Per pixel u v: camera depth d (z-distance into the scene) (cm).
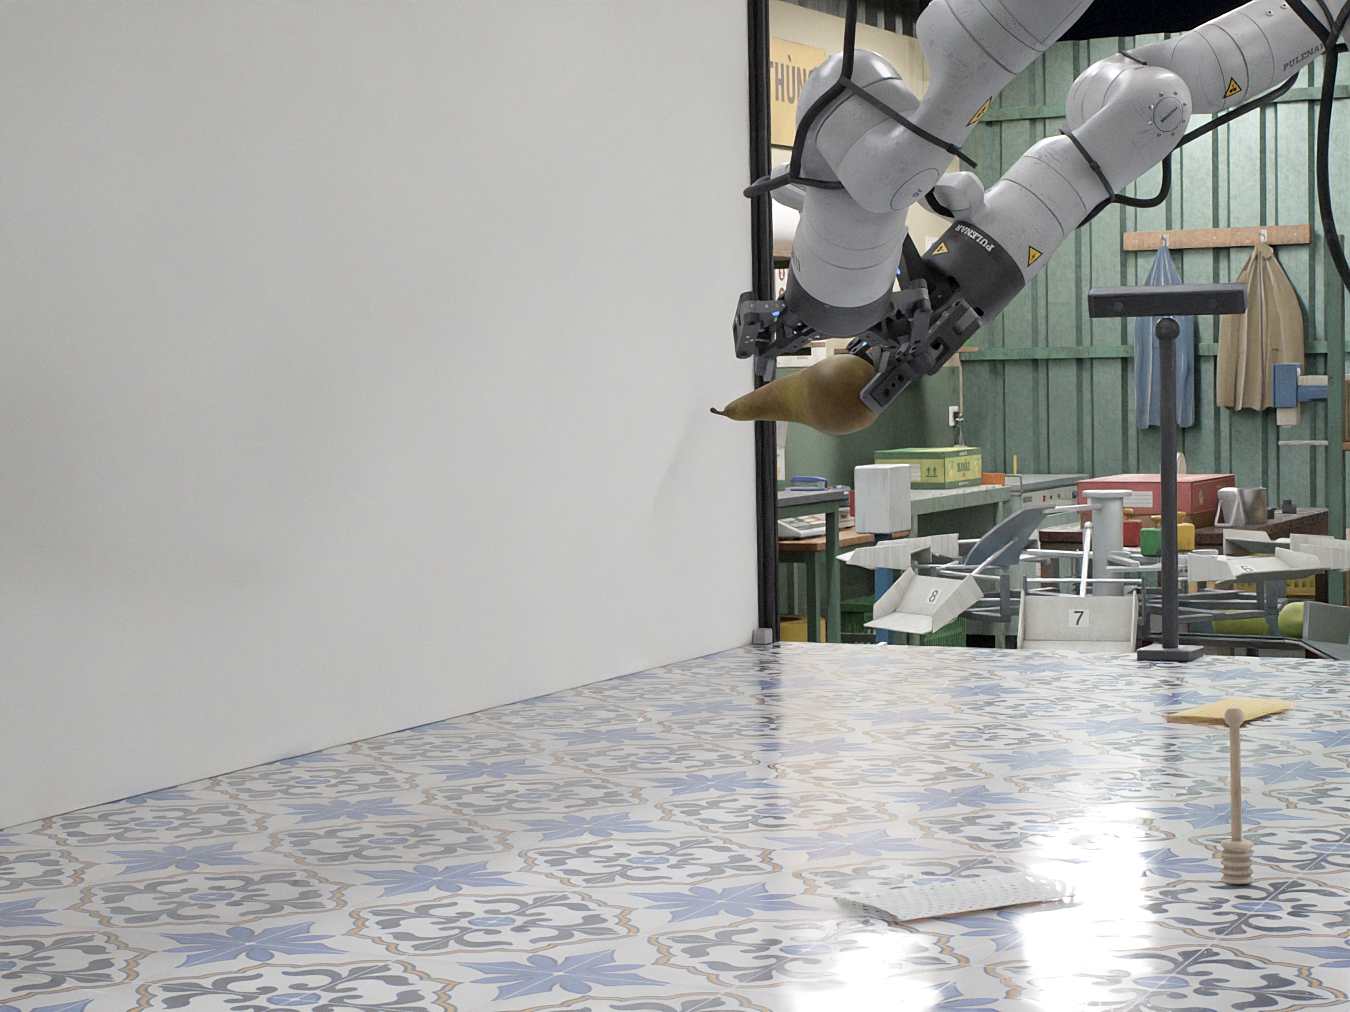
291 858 177.5
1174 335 283.5
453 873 171.0
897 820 187.6
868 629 1022.1
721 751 223.1
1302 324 1086.6
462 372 249.6
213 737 214.6
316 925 155.7
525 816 192.4
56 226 196.7
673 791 202.4
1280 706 241.2
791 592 978.3
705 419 297.6
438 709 246.0
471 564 251.3
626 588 280.3
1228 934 148.5
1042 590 503.7
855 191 164.0
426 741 232.8
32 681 194.6
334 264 230.0
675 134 290.3
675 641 291.0
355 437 233.1
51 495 196.3
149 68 206.6
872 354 196.6
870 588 1065.7
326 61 228.7
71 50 198.2
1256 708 239.3
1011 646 1058.3
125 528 204.2
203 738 213.4
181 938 152.9
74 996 139.1
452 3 247.6
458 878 169.3
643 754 222.3
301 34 225.3
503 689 256.9
